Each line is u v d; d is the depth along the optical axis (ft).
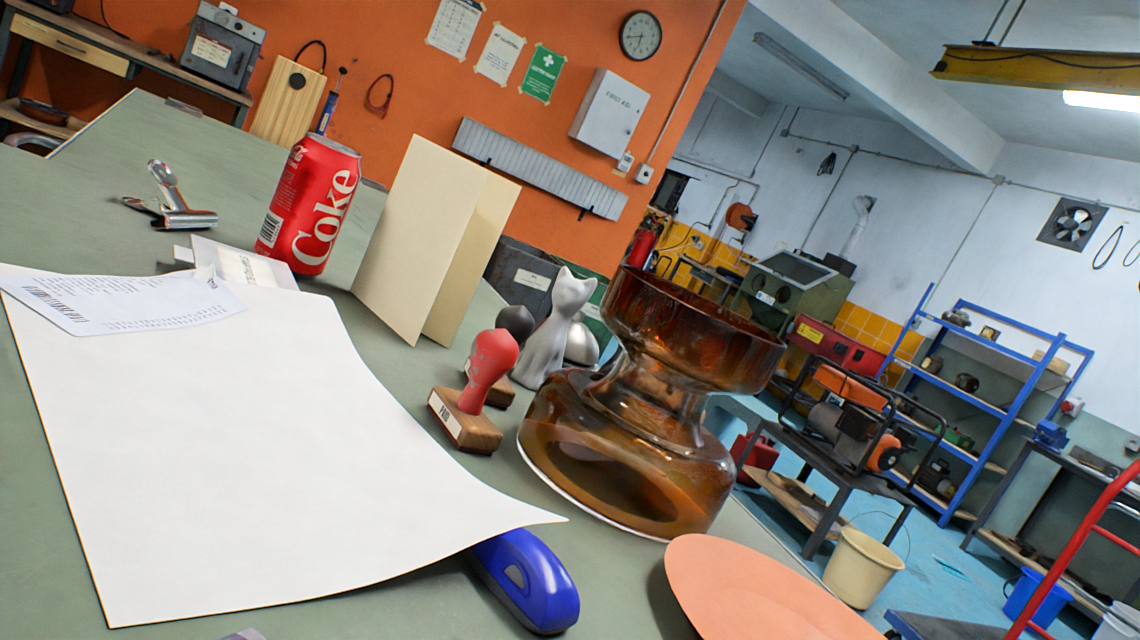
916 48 17.259
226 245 1.947
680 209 32.392
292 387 1.442
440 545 1.074
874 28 17.271
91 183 2.103
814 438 12.772
